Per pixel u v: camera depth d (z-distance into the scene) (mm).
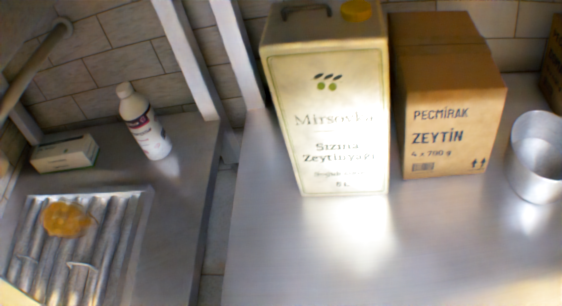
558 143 598
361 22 447
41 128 1038
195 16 755
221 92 911
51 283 648
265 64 468
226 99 927
